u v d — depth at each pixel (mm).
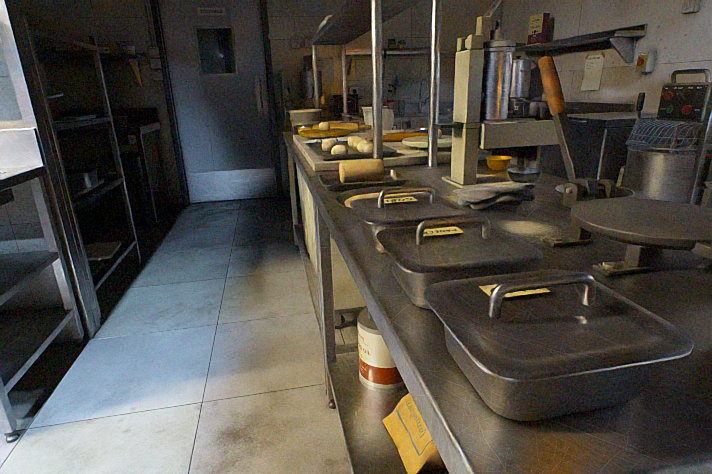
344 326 2154
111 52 3852
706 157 1916
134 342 2078
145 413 1609
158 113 4281
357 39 4422
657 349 321
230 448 1436
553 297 413
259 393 1696
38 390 1757
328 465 1358
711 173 2007
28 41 1791
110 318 2312
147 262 3078
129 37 4035
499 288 362
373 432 1215
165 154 4411
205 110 4428
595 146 2548
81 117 2356
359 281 654
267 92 4489
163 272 2893
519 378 297
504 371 302
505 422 348
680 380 389
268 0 4159
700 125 2008
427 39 4554
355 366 1507
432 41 1350
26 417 1609
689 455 311
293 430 1503
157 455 1418
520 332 357
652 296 542
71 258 1985
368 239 730
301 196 2758
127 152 4337
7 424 1467
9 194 1675
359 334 1370
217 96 4409
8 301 1992
